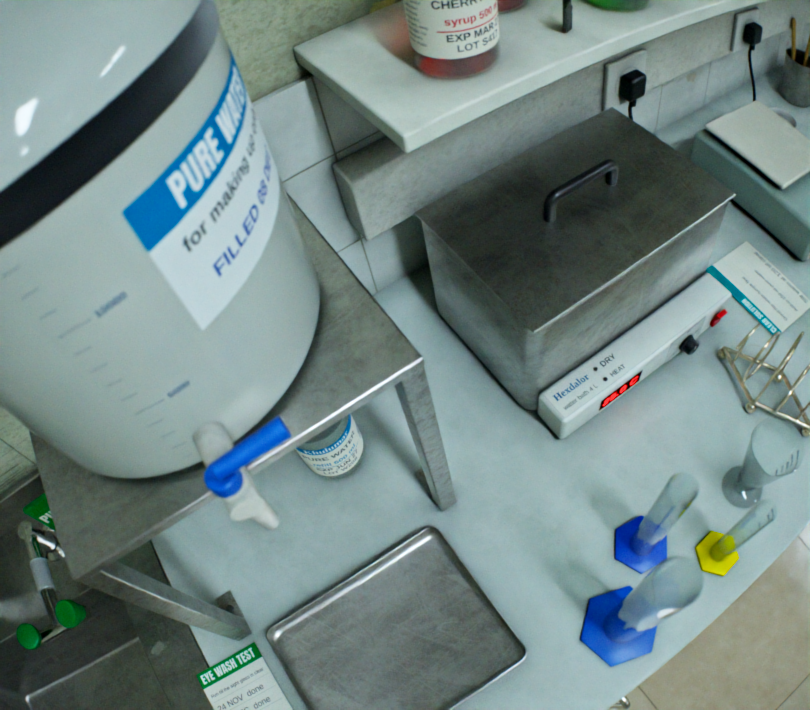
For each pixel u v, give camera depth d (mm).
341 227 796
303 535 749
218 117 307
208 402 392
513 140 783
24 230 236
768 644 1286
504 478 750
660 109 999
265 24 549
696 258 737
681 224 662
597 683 603
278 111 622
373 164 700
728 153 877
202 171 304
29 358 294
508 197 720
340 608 692
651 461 730
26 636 610
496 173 745
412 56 536
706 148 909
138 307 308
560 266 655
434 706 617
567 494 726
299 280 441
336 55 558
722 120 894
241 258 358
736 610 1357
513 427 784
